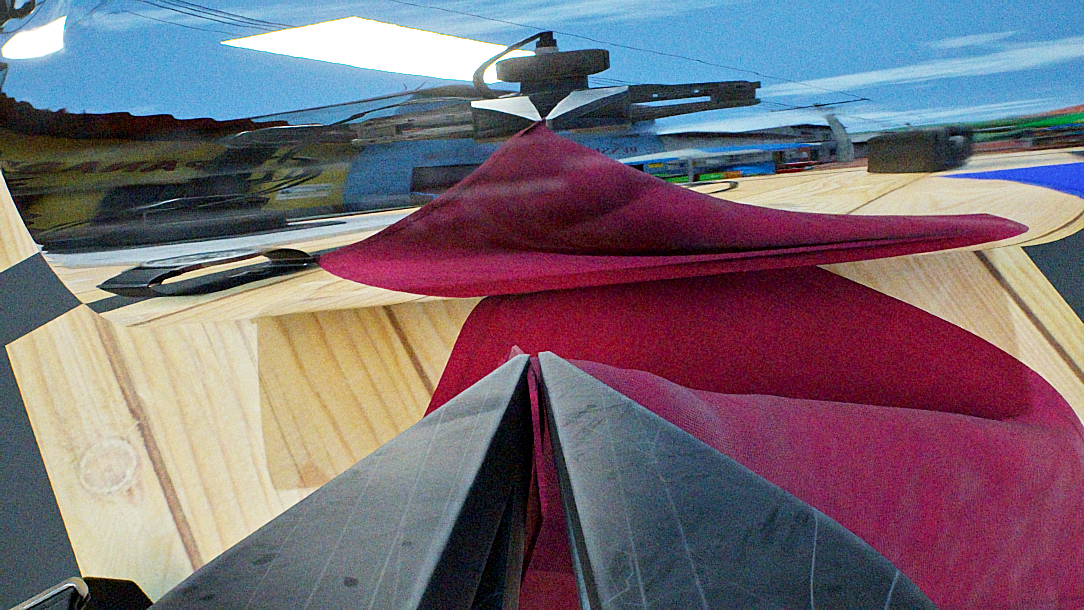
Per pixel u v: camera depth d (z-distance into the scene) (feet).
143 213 0.575
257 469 0.885
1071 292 0.881
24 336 0.956
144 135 0.551
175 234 0.586
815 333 0.880
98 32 0.542
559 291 0.867
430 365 0.908
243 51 0.538
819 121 0.544
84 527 0.879
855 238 0.622
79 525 0.880
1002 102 0.539
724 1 0.524
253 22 0.537
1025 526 0.725
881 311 0.886
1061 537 0.760
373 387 0.905
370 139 0.550
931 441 0.693
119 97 0.545
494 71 0.535
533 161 0.557
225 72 0.540
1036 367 0.859
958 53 0.526
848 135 0.550
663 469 0.243
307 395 0.908
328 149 0.553
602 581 0.192
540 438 0.343
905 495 0.657
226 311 0.671
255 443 0.895
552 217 0.585
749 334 0.874
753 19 0.524
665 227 0.597
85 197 0.568
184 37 0.539
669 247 0.617
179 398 0.918
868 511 0.626
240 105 0.544
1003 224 0.617
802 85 0.534
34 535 0.880
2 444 0.915
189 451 0.897
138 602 0.816
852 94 0.536
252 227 0.584
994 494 0.706
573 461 0.256
